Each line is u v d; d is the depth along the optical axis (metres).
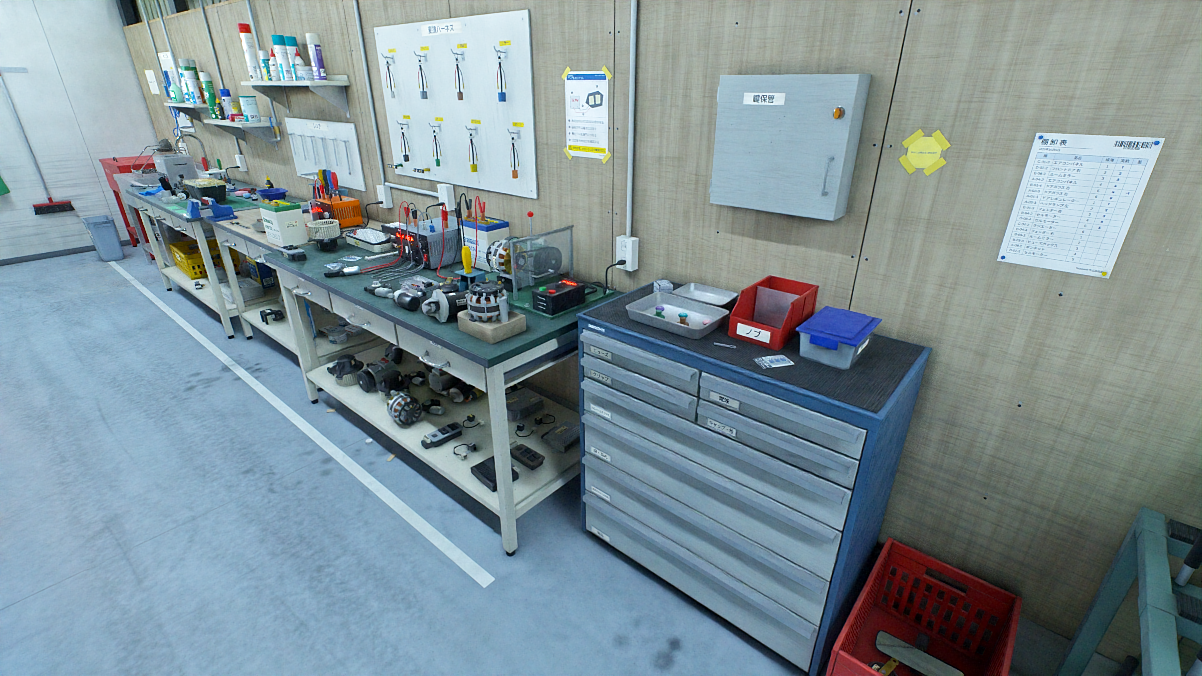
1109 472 1.335
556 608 1.843
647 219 2.002
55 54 5.193
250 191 4.143
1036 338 1.347
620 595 1.890
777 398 1.349
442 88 2.510
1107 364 1.273
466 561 2.023
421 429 2.448
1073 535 1.428
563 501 2.315
